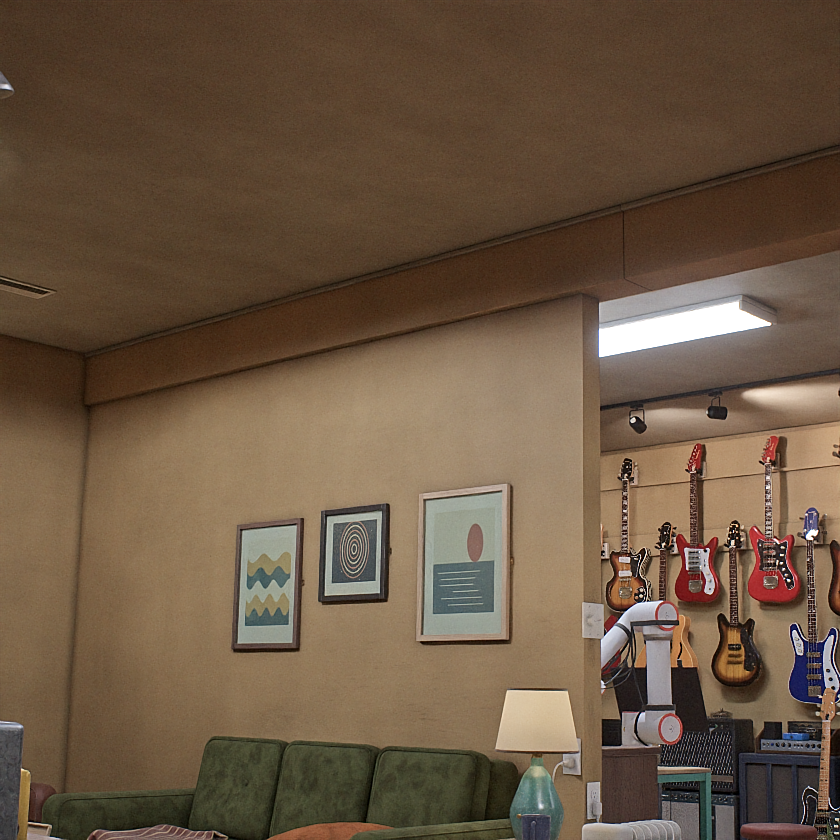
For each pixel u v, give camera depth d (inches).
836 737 286.84
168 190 174.03
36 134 156.87
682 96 143.82
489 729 179.25
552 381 181.62
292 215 182.43
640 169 164.08
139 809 196.14
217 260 202.10
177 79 142.15
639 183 168.56
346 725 197.62
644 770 183.33
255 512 219.75
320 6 126.41
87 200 178.04
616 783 178.11
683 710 241.09
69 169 167.42
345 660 199.97
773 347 245.28
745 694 313.43
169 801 200.59
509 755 176.25
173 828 193.50
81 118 152.27
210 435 231.34
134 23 130.17
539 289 183.78
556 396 180.73
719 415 276.70
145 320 235.68
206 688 221.07
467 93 144.30
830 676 293.66
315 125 153.24
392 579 196.06
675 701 241.87
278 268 205.40
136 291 218.57
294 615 207.92
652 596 335.38
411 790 173.22
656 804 184.72
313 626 205.90
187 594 228.57
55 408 253.30
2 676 238.18
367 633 197.75
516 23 128.92
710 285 209.43
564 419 179.16
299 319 217.63
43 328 242.11
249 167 165.92
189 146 159.77
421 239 191.09
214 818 196.01
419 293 199.66
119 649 239.51
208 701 220.18
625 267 174.35
